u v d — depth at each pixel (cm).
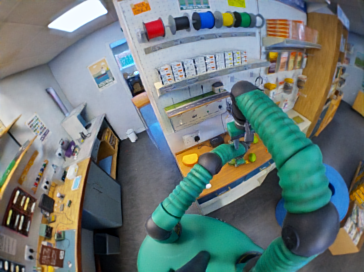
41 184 86.5
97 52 160.8
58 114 152.6
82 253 89.9
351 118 141.7
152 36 41.9
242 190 135.8
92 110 222.3
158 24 38.2
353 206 39.0
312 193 9.0
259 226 106.3
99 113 232.5
